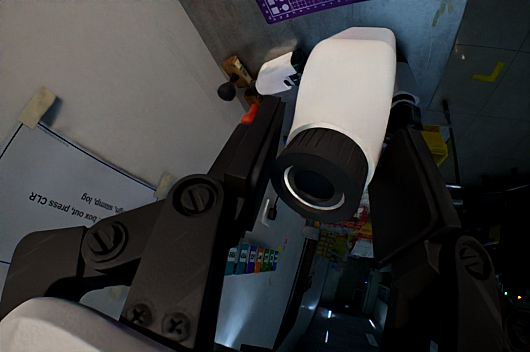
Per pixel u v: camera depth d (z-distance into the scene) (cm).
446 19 17.8
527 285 82.4
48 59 15.0
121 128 23.5
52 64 15.5
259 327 81.1
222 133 43.4
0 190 11.8
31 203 14.3
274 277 91.2
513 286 90.7
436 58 22.3
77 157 18.7
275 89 34.2
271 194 73.9
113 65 21.5
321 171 5.5
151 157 28.1
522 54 68.4
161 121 29.1
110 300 21.6
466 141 140.7
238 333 60.4
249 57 34.3
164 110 29.4
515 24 60.6
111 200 22.5
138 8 23.0
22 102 13.5
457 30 18.1
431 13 18.1
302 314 254.6
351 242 194.0
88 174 19.8
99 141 21.1
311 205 6.5
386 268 5.2
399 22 20.8
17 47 12.3
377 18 21.5
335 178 5.0
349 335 483.2
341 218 5.7
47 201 15.7
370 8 20.8
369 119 5.9
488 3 61.7
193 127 35.4
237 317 58.4
